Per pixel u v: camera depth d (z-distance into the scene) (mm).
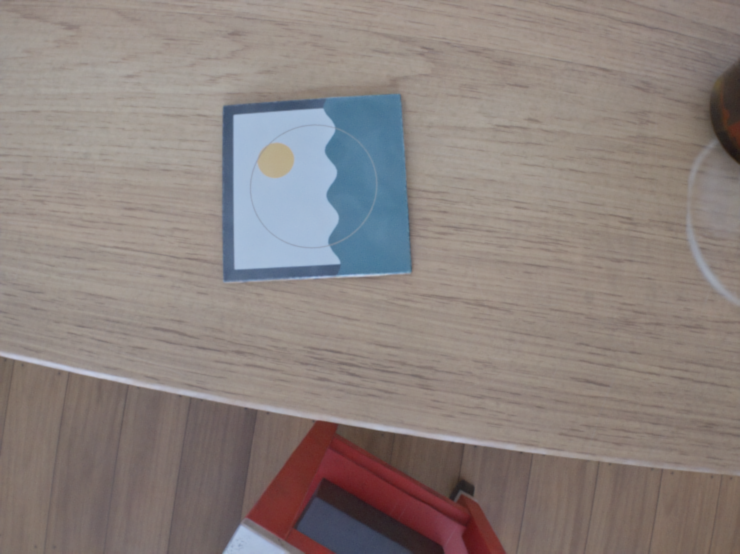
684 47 269
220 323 257
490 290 256
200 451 1048
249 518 411
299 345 255
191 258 262
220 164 267
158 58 276
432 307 256
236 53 275
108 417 1061
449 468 1032
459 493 952
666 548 998
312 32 275
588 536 1007
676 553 995
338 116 263
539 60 270
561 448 246
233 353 255
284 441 1047
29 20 282
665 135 263
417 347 254
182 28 278
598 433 246
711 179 260
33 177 270
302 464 616
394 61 272
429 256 259
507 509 1019
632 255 256
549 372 250
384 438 1043
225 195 260
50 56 278
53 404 1067
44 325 260
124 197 267
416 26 274
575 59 270
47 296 261
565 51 270
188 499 1037
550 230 259
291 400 252
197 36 277
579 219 259
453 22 274
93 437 1056
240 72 273
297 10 277
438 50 272
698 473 1015
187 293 260
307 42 274
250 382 253
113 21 280
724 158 261
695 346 250
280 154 262
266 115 264
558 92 267
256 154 262
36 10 283
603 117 265
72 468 1049
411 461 1036
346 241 255
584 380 249
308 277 254
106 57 277
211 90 272
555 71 269
